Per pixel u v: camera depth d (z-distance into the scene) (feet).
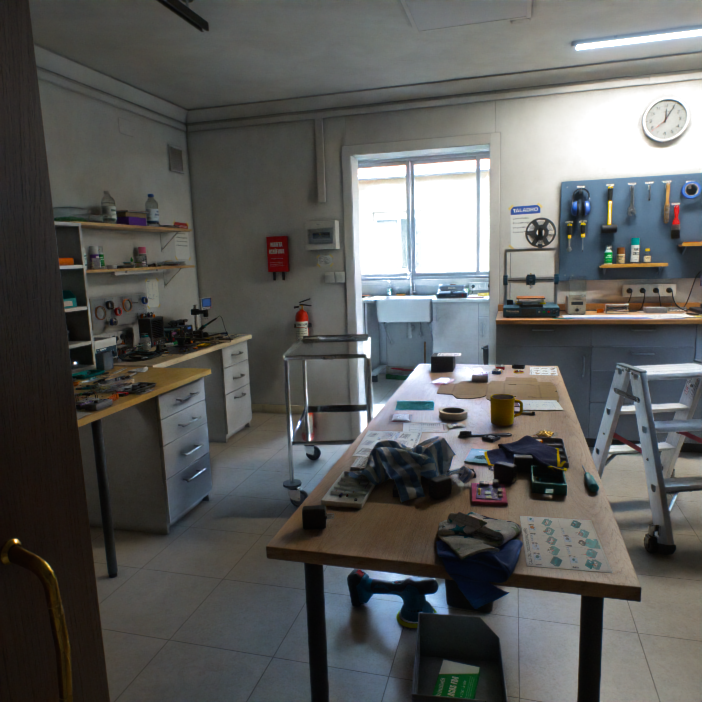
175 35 10.303
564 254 13.636
